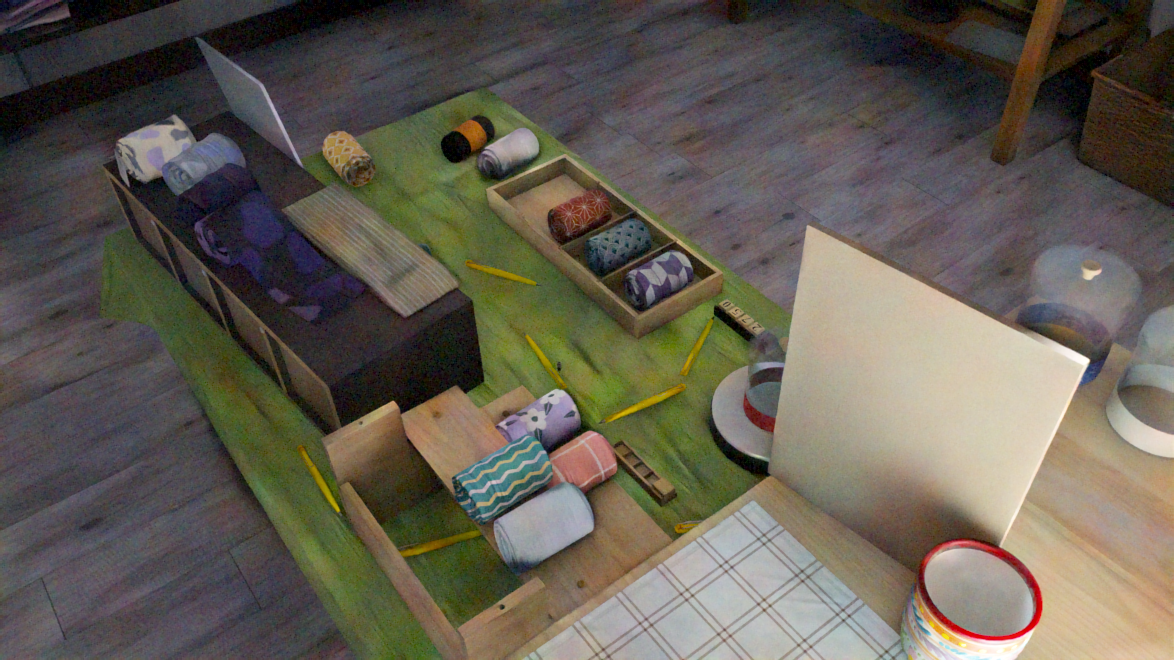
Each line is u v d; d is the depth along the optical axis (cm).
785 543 87.3
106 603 169.2
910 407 74.4
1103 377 100.2
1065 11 258.2
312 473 131.1
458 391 124.5
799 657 79.6
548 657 80.2
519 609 97.4
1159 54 252.6
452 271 161.2
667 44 302.6
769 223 238.1
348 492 116.2
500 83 289.1
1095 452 93.5
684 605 83.2
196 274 151.6
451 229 169.2
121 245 168.6
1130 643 79.6
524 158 178.3
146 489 186.5
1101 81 235.2
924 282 67.3
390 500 124.4
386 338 127.3
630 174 254.4
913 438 76.0
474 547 123.1
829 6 317.0
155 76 295.4
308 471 132.5
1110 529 86.2
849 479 84.4
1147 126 231.3
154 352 213.0
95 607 168.7
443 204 174.4
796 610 82.6
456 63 298.4
